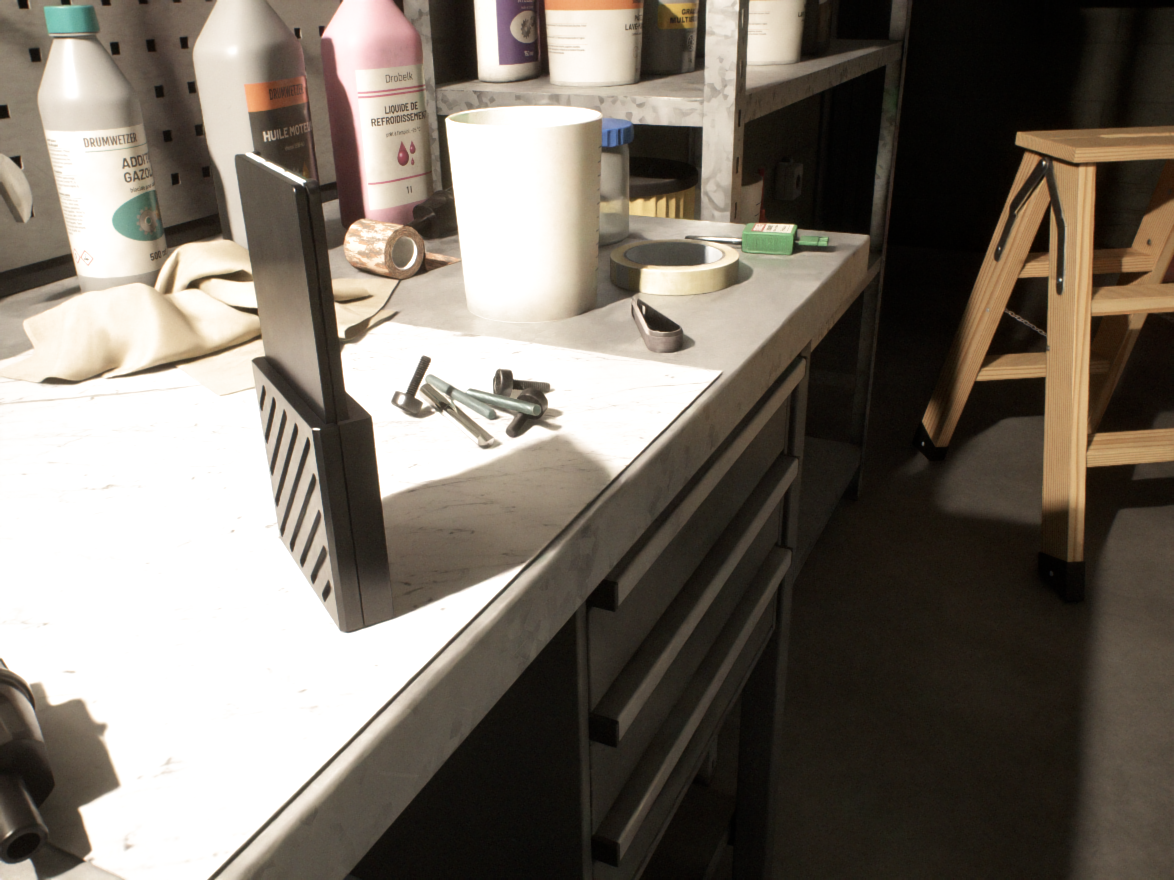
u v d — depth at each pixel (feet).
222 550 1.456
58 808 1.008
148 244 2.588
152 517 1.549
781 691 3.724
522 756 2.142
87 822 0.991
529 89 4.017
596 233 2.426
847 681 5.568
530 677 2.044
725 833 3.948
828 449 7.330
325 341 1.134
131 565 1.423
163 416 1.905
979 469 7.877
